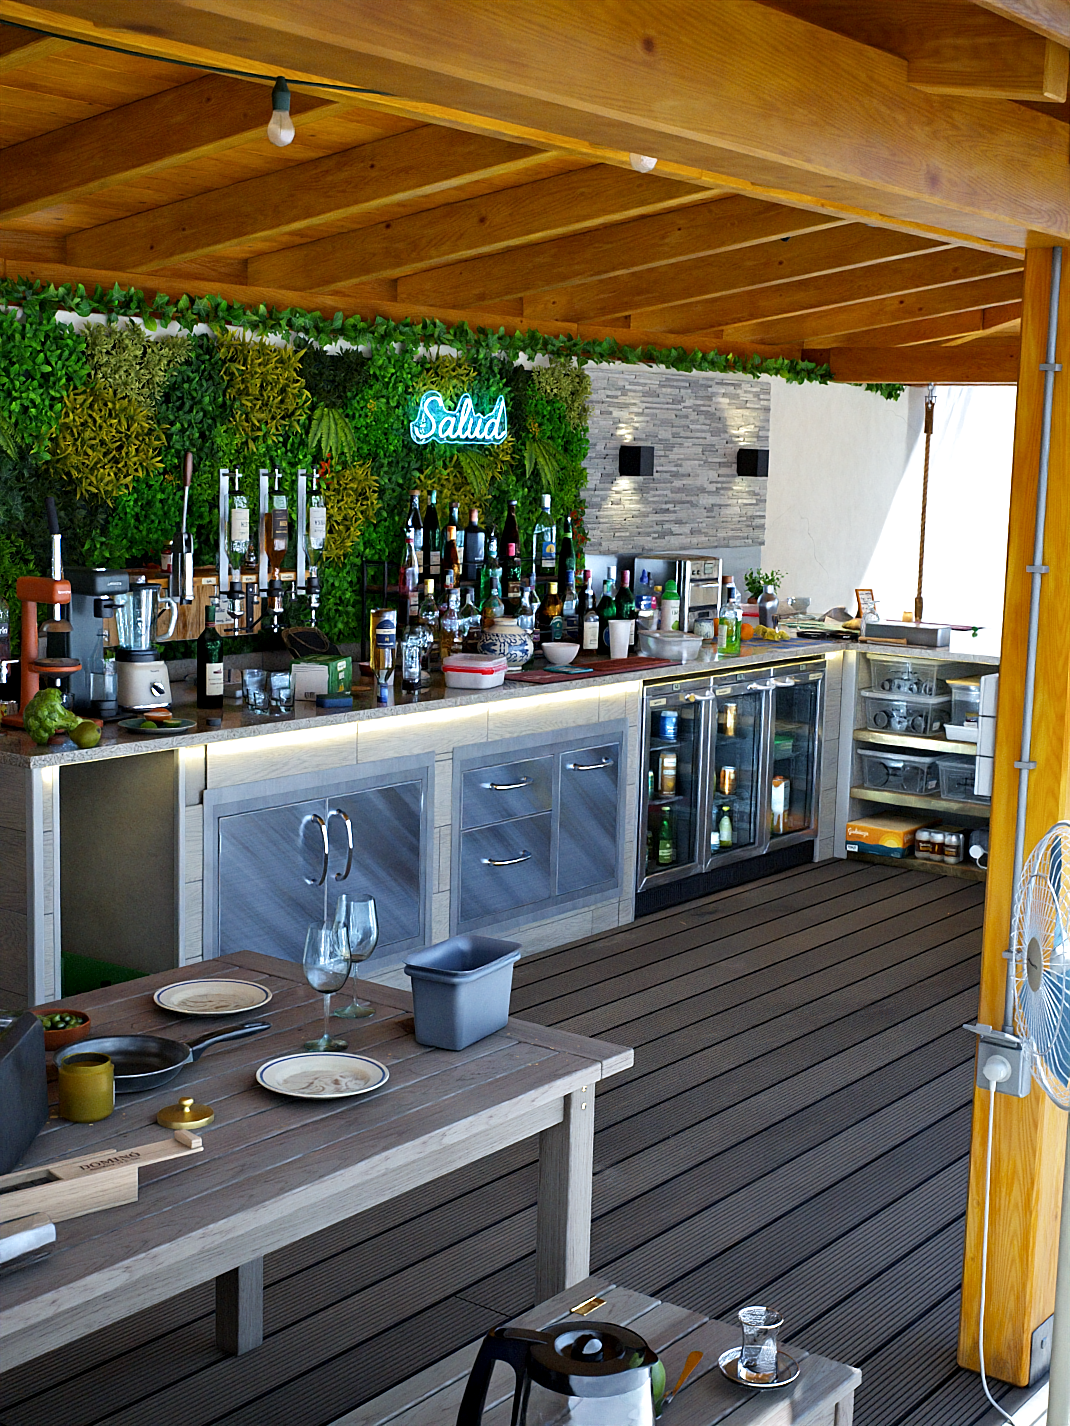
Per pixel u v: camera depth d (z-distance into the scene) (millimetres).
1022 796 3392
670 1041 5551
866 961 6482
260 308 6245
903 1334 3745
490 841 6191
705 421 8452
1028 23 2318
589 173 5869
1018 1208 3502
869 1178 4546
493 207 6105
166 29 1703
